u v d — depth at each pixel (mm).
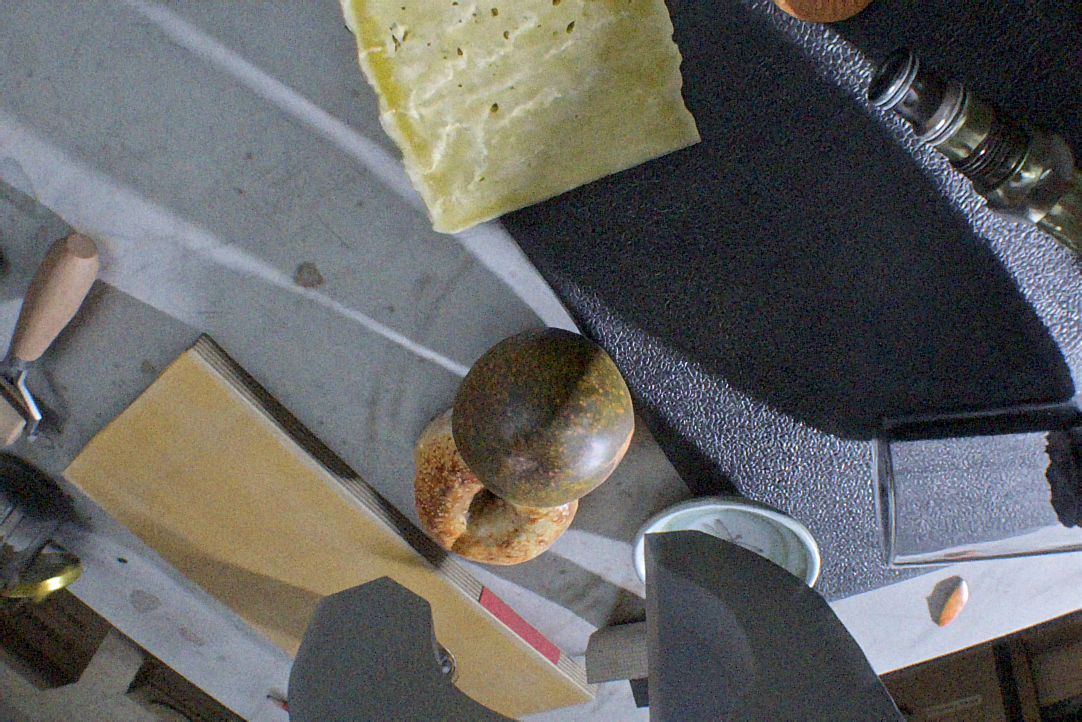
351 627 139
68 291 372
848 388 352
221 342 407
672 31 272
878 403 354
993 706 1522
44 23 311
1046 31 245
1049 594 411
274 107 320
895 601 435
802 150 291
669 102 285
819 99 278
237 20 299
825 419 365
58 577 530
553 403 294
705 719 144
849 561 420
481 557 421
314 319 386
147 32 308
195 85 320
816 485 391
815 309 331
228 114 326
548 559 463
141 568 568
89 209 370
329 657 127
